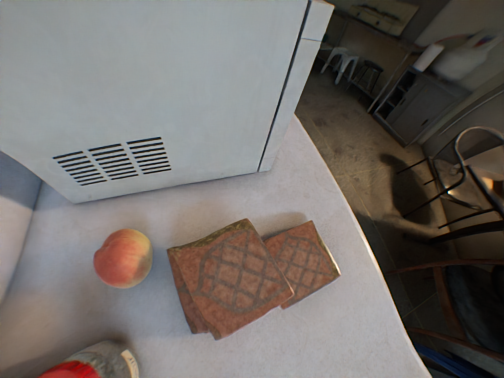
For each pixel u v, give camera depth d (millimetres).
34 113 147
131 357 193
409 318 1017
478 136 1109
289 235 301
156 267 277
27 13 98
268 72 194
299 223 344
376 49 2090
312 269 276
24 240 256
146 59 148
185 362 214
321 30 161
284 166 410
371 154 1814
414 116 1706
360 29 2137
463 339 652
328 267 280
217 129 250
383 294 286
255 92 214
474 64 1278
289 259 281
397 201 1537
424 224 1441
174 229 312
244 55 171
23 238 255
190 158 286
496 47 1316
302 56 185
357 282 296
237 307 194
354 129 1995
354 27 2194
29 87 128
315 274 273
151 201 333
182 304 210
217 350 227
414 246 1314
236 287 205
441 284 776
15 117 144
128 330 224
